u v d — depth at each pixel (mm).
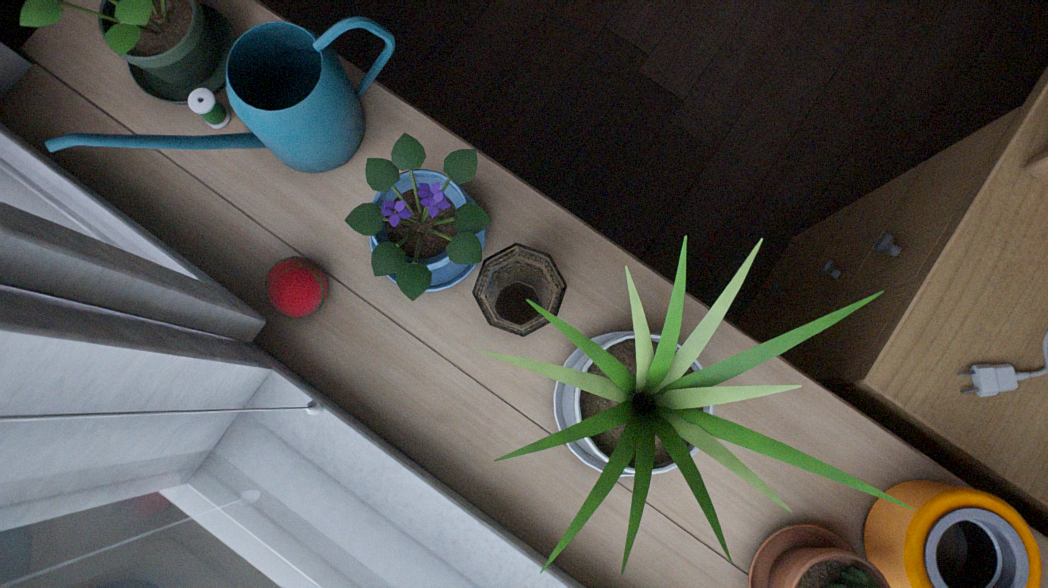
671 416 537
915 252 807
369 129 728
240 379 582
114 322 414
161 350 433
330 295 700
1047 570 662
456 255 606
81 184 659
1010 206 744
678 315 462
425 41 1567
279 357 689
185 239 708
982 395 702
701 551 662
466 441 677
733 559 661
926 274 738
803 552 615
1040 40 1578
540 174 1517
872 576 565
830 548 595
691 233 1499
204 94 688
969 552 641
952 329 721
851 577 573
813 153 1530
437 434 678
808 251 1254
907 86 1558
